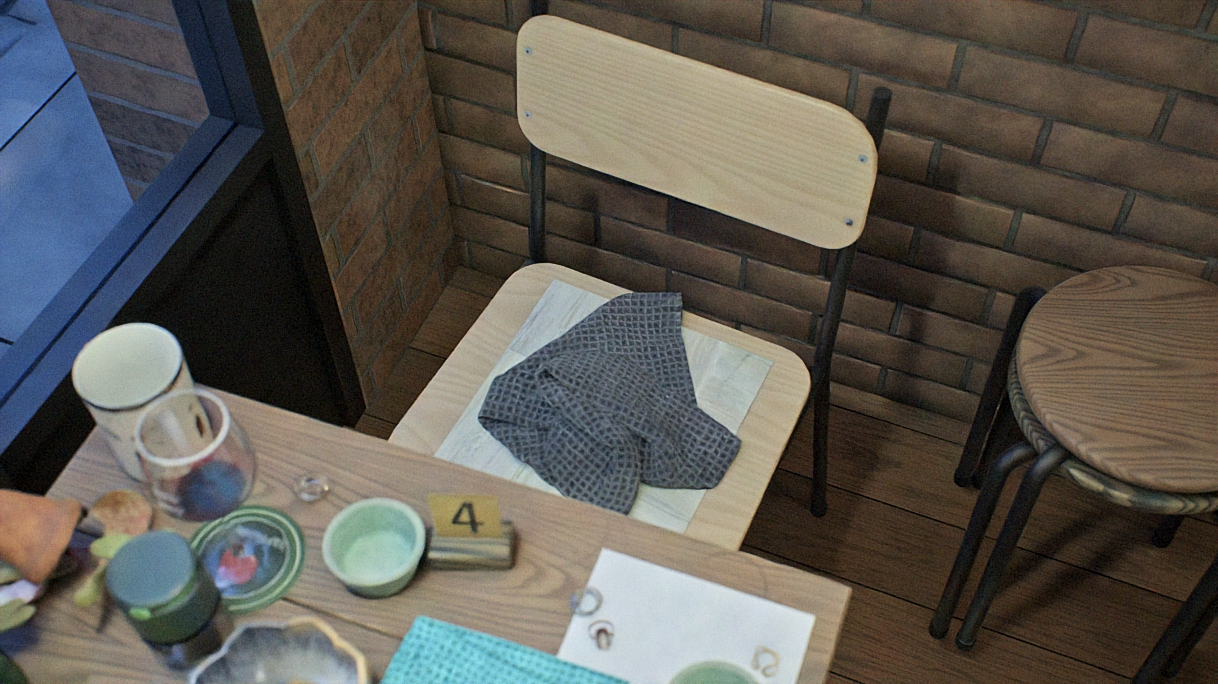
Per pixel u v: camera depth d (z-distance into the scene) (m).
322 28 1.599
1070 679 1.788
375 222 1.883
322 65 1.624
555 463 1.429
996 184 1.656
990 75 1.540
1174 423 1.433
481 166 2.002
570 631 1.014
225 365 1.659
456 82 1.886
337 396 1.975
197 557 0.941
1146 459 1.406
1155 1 1.398
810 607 1.025
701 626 1.015
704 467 1.447
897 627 1.832
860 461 1.991
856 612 1.846
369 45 1.718
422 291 2.111
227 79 1.510
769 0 1.583
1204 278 1.652
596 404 1.440
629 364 1.495
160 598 0.908
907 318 1.898
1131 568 1.884
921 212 1.737
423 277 2.098
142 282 1.420
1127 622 1.836
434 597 1.032
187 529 1.070
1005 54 1.517
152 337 1.062
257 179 1.601
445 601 1.030
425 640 1.004
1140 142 1.538
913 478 1.973
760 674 0.992
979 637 1.823
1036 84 1.526
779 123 1.353
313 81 1.615
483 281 2.204
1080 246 1.680
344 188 1.768
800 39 1.602
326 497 1.086
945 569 1.884
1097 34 1.451
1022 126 1.576
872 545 1.907
